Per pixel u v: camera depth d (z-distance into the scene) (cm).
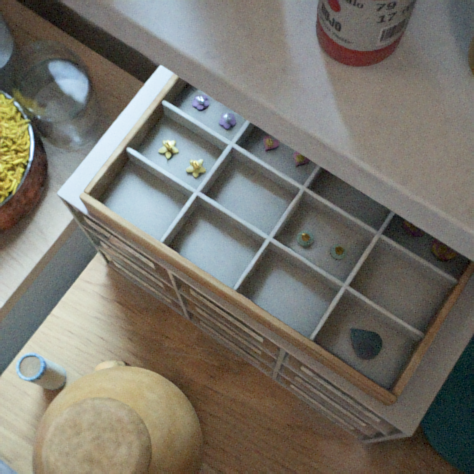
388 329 49.3
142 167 52.4
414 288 50.0
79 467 42.7
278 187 52.1
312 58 22.1
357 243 50.9
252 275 50.3
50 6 83.6
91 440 43.0
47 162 72.3
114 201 51.9
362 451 66.0
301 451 66.1
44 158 72.0
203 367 68.2
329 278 48.5
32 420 67.0
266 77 21.9
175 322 69.4
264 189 52.1
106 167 50.4
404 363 48.6
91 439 43.0
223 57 22.1
